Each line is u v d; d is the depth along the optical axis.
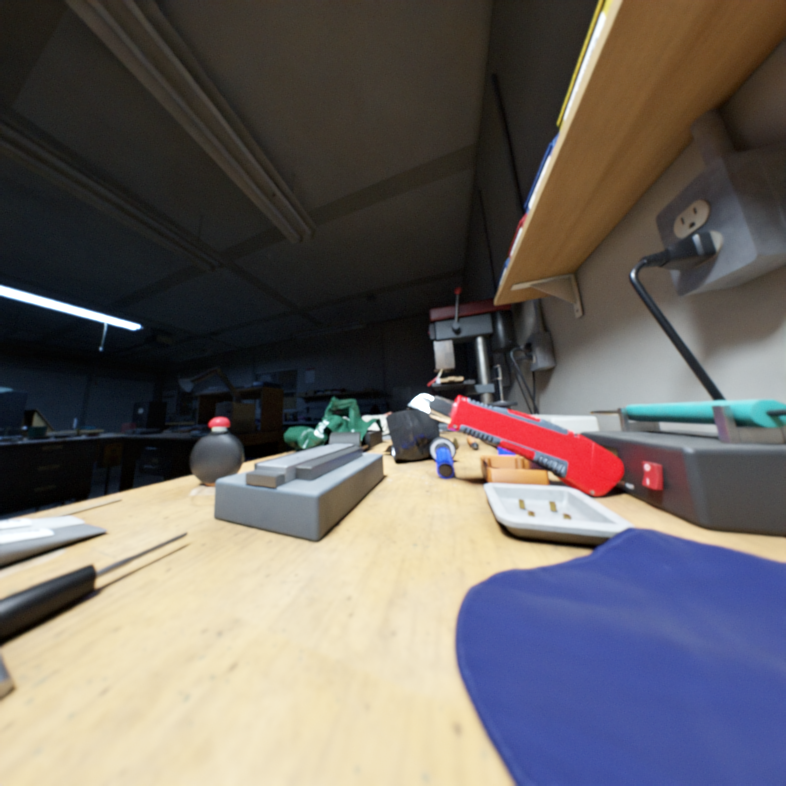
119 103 1.004
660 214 0.245
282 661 0.063
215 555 0.114
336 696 0.054
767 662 0.052
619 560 0.092
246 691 0.055
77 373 4.375
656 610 0.070
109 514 0.165
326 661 0.062
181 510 0.172
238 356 4.879
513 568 0.095
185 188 1.417
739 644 0.058
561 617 0.071
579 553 0.105
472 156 1.298
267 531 0.139
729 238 0.187
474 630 0.068
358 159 1.302
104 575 0.091
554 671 0.055
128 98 0.990
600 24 0.183
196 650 0.066
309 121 1.114
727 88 0.198
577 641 0.063
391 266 2.316
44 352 4.045
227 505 0.152
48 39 0.814
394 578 0.096
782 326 0.188
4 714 0.050
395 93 1.021
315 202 1.568
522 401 0.928
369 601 0.084
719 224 0.193
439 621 0.074
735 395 0.226
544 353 0.628
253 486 0.147
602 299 0.412
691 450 0.122
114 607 0.081
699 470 0.119
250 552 0.117
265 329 3.855
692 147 0.242
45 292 2.456
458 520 0.146
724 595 0.072
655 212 0.293
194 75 0.739
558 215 0.339
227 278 2.391
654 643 0.059
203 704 0.053
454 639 0.067
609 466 0.171
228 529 0.142
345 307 3.185
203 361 5.328
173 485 0.239
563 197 0.309
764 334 0.200
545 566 0.095
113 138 1.132
